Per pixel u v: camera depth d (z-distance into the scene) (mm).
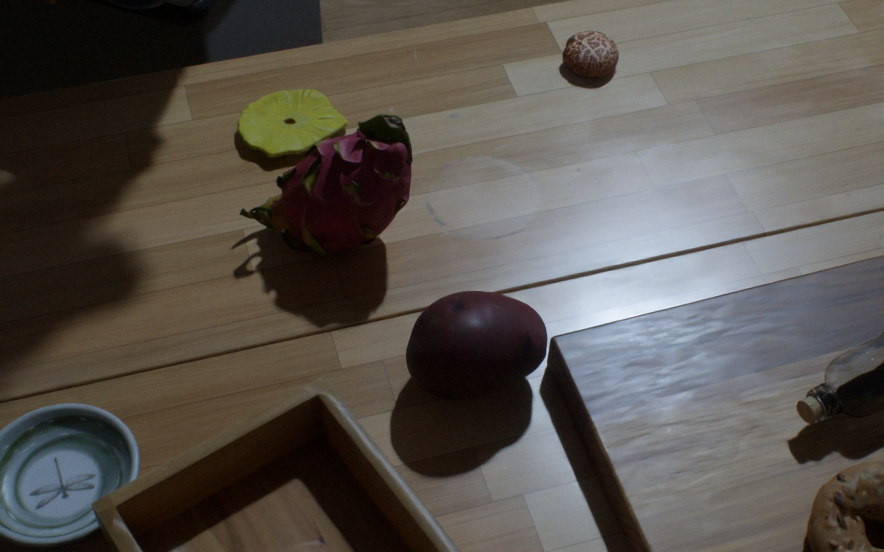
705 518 726
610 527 755
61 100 979
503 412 805
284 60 1013
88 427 776
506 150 954
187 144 951
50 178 926
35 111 970
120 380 815
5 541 741
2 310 849
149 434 790
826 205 926
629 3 1068
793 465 750
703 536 719
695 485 740
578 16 1056
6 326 841
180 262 879
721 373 791
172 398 807
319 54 1019
